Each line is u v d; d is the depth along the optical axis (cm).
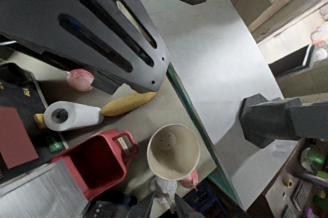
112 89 7.3
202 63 25.6
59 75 16.6
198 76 24.7
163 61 6.3
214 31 28.7
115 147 12.9
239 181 23.5
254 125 25.2
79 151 14.9
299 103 26.6
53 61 13.3
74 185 8.7
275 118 20.5
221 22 30.3
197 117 24.1
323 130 15.5
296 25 257.9
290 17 96.4
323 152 65.3
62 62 14.4
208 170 21.3
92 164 15.7
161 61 6.2
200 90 24.2
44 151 10.6
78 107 11.1
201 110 23.5
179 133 18.3
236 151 24.5
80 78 14.1
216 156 24.2
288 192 49.0
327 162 61.9
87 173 14.1
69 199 7.6
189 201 91.7
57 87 16.3
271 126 21.3
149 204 10.8
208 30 28.1
